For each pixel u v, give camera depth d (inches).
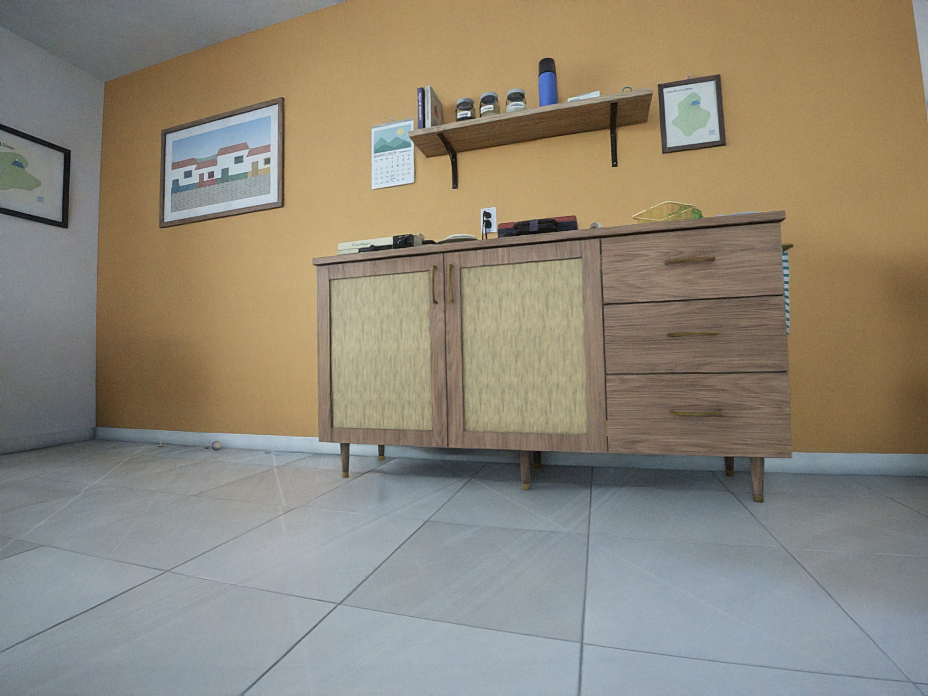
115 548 42.13
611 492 57.64
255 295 93.34
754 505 50.55
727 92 67.52
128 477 69.68
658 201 70.17
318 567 38.24
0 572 36.57
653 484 60.54
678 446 51.84
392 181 83.97
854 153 62.17
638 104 65.62
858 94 62.14
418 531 46.19
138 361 103.32
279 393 90.72
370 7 87.29
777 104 65.37
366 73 87.01
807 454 62.55
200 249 98.46
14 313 91.81
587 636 27.74
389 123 84.64
